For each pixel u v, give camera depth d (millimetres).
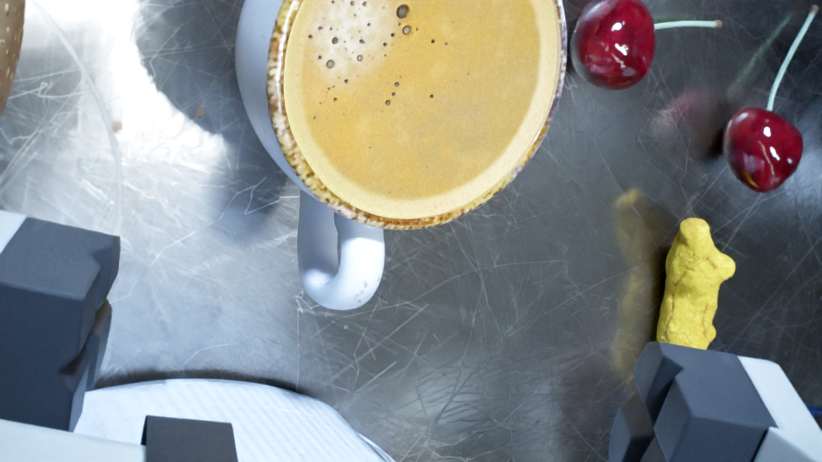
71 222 230
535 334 303
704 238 298
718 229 325
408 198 215
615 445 124
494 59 214
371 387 282
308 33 193
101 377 244
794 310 355
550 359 309
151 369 250
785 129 295
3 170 219
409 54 205
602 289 310
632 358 325
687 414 106
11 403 103
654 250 315
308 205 234
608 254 307
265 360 264
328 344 271
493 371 300
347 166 206
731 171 304
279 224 254
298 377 270
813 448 103
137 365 248
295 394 265
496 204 282
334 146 203
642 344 325
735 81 309
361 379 279
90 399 237
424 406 292
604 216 302
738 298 340
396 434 291
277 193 251
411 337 283
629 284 315
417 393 290
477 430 304
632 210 306
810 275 353
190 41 230
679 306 312
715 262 305
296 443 233
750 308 344
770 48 312
